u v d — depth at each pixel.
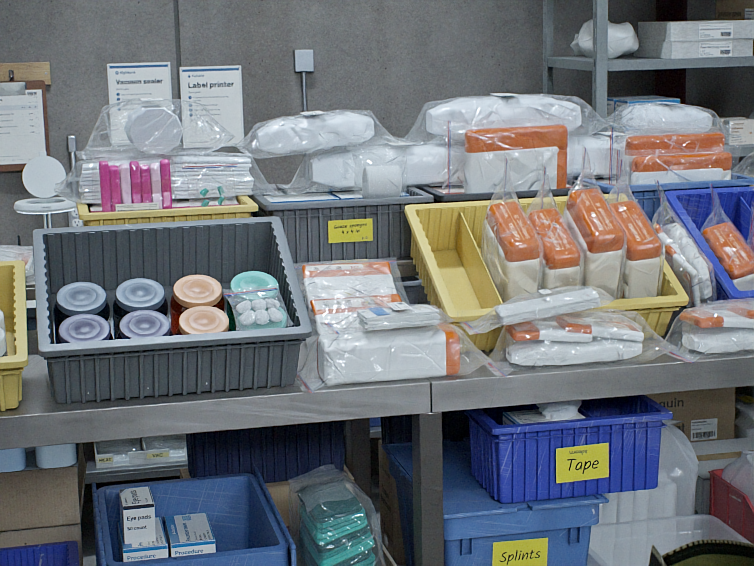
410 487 3.450
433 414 3.067
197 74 5.344
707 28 4.894
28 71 5.196
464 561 3.264
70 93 5.258
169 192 3.439
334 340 3.025
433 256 3.357
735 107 5.851
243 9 5.343
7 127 5.187
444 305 3.213
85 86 5.265
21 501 3.374
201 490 3.509
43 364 3.277
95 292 2.997
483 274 3.377
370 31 5.463
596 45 4.806
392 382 3.051
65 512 3.409
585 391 3.130
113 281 3.229
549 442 3.253
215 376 2.965
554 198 3.595
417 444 3.093
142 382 2.931
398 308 3.048
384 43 5.483
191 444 3.596
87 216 3.378
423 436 3.071
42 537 3.412
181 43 5.315
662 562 1.273
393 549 3.787
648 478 3.324
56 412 2.882
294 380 3.031
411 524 3.575
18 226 5.300
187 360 2.925
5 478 3.346
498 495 3.271
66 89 5.252
